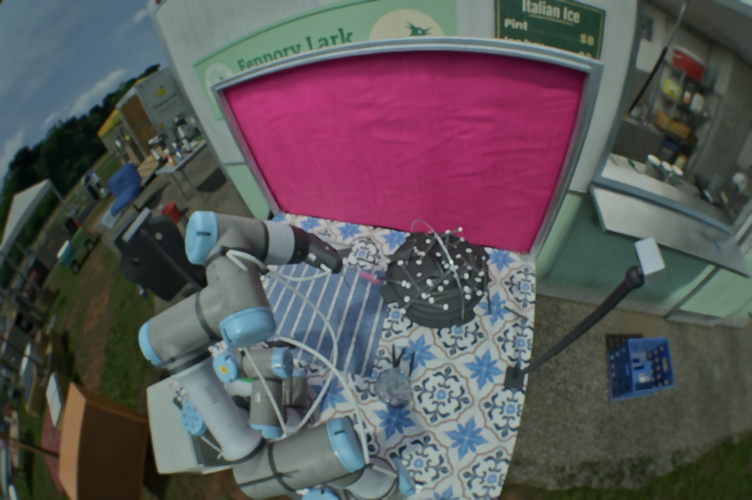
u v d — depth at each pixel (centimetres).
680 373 93.0
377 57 51.9
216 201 308.8
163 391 110.0
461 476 47.3
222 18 75.3
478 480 45.7
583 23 44.3
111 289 239.8
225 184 334.3
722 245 52.7
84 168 2789.2
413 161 74.1
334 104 66.1
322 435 24.3
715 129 89.1
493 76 46.2
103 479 48.6
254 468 21.1
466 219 84.1
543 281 154.3
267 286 92.9
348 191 93.7
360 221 105.6
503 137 57.5
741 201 69.5
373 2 64.8
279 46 86.7
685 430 64.4
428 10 62.9
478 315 75.2
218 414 21.8
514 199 71.0
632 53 41.9
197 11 70.5
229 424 22.2
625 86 52.7
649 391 87.3
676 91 105.3
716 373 72.2
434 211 87.7
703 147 115.2
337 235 104.7
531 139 54.7
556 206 62.9
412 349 71.9
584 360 128.8
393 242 98.2
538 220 72.8
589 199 97.1
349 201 97.9
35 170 1554.6
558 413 113.4
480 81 48.5
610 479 73.4
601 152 78.0
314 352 28.5
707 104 88.8
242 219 28.8
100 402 79.5
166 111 422.2
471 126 58.8
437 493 45.4
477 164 66.6
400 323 77.6
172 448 86.8
